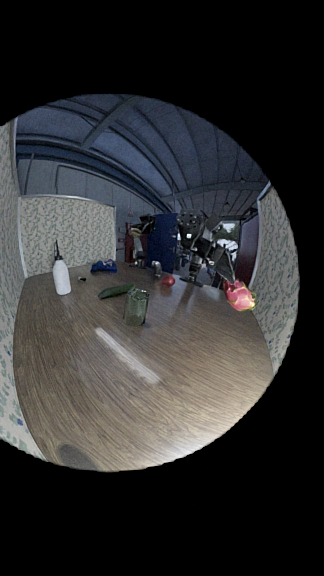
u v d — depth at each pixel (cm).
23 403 5.2
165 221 214.5
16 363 12.4
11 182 19.7
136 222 221.2
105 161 100.6
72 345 20.7
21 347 16.8
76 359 17.3
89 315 31.7
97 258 112.8
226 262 14.1
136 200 197.1
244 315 18.6
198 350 15.6
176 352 17.1
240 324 16.1
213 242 15.0
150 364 15.8
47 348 18.7
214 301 33.9
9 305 24.3
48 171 70.2
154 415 5.9
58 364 15.5
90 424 5.2
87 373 14.5
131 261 230.9
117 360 17.5
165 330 24.3
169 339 21.1
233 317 20.7
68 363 16.1
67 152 62.2
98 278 64.8
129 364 16.4
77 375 13.9
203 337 18.6
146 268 87.9
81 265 102.5
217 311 27.0
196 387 7.9
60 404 7.7
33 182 67.1
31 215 55.9
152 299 40.4
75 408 7.6
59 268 39.5
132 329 25.9
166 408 6.5
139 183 172.9
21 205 46.7
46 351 17.8
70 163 80.0
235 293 12.4
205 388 6.7
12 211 33.6
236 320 18.7
